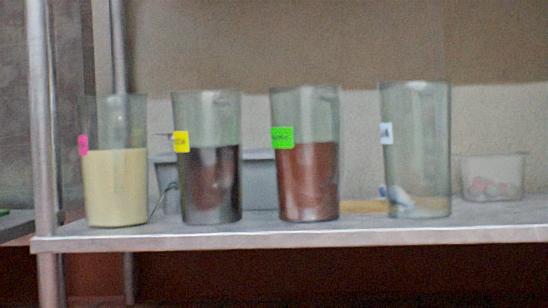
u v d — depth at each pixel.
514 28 2.321
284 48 2.398
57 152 2.359
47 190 1.843
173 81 2.439
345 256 2.388
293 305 2.314
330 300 2.355
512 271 2.334
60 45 2.474
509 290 2.334
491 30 2.329
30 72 1.839
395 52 2.361
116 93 2.394
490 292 2.338
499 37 2.327
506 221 1.778
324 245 1.765
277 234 1.776
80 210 2.479
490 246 2.339
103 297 2.473
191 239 1.798
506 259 2.335
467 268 2.348
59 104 2.479
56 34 2.475
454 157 2.349
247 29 2.410
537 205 2.011
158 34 2.441
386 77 2.366
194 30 2.428
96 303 2.445
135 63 2.451
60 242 1.833
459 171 2.348
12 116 2.497
